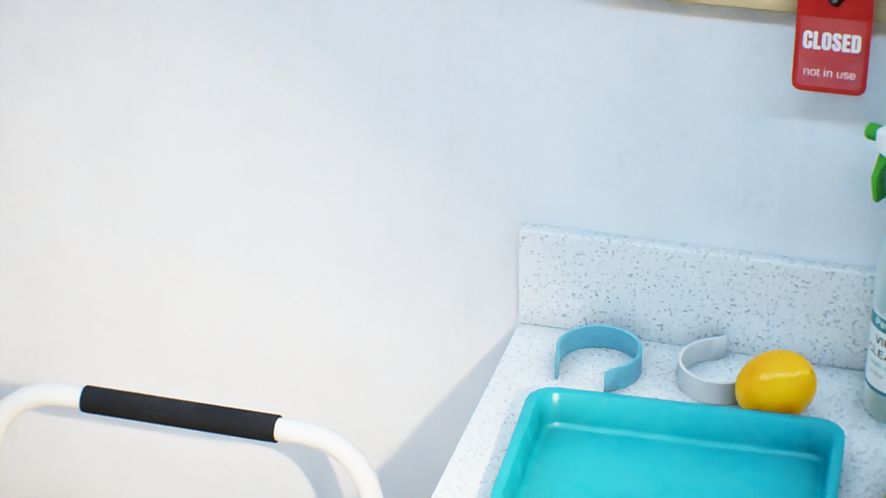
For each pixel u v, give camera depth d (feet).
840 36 5.829
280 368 7.030
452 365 6.831
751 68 6.063
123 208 6.907
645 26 6.094
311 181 6.656
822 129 6.089
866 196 6.148
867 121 6.039
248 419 6.546
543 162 6.393
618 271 6.431
